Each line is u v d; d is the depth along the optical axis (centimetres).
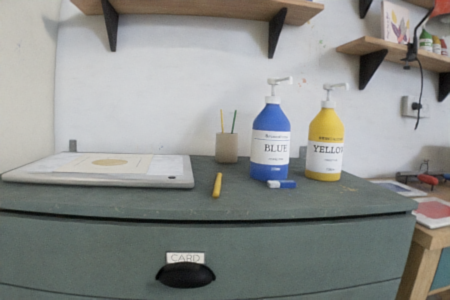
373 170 109.2
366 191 57.6
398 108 106.8
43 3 73.7
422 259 54.2
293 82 99.9
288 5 77.6
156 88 94.6
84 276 42.6
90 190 50.1
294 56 98.6
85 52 89.6
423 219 57.5
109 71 91.7
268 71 98.3
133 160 71.2
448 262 56.0
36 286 41.9
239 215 45.0
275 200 50.5
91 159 69.4
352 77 102.3
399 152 109.8
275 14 86.7
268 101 65.0
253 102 99.3
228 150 84.6
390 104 106.0
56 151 93.2
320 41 98.8
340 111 103.7
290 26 96.8
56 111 91.2
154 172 59.1
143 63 92.8
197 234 43.8
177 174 58.5
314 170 67.3
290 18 89.3
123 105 94.1
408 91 106.3
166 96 95.4
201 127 98.4
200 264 44.4
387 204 48.4
